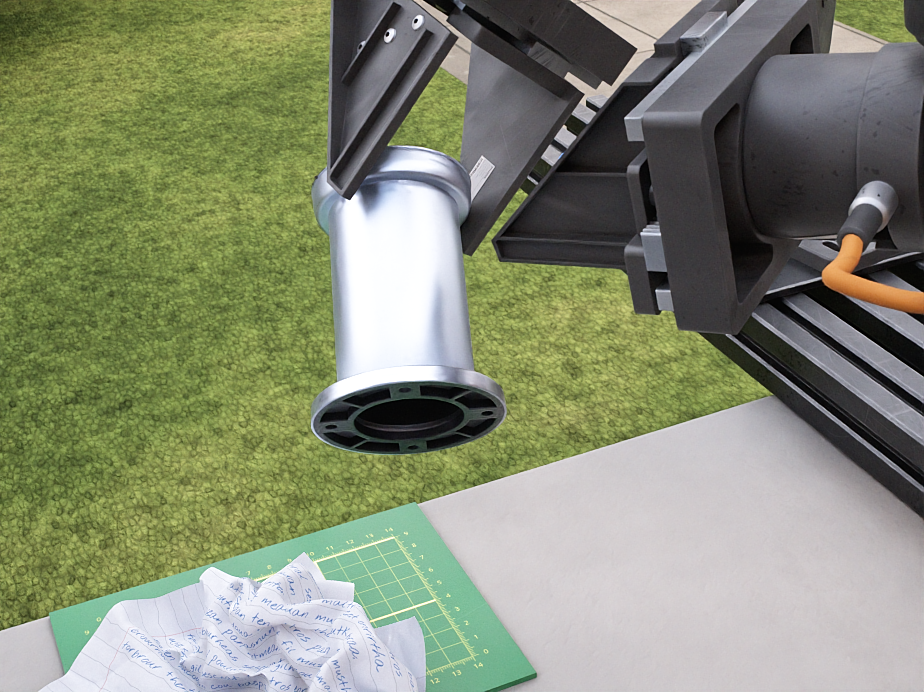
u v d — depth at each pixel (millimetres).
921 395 653
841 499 650
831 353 690
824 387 682
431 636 576
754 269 417
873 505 645
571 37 509
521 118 541
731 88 380
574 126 1008
